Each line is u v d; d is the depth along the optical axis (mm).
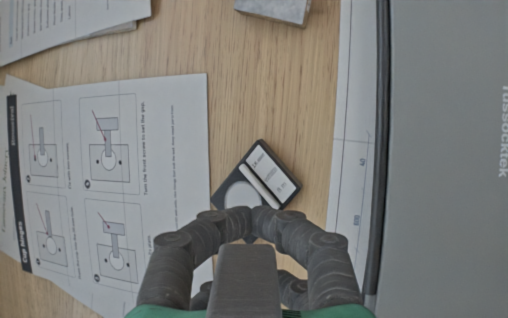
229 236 191
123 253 379
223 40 329
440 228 269
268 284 73
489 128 251
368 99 299
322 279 129
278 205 307
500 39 241
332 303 113
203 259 170
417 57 263
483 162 254
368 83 297
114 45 361
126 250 377
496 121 248
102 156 374
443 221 268
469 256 263
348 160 308
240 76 328
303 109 315
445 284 270
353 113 303
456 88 256
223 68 331
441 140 263
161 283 123
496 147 250
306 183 320
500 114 247
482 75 249
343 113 305
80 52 374
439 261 271
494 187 253
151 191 361
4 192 433
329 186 315
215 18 329
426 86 263
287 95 318
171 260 140
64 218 399
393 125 273
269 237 194
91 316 407
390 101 279
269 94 322
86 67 374
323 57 306
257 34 320
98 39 366
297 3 286
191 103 340
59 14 368
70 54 379
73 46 377
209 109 338
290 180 307
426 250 273
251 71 324
